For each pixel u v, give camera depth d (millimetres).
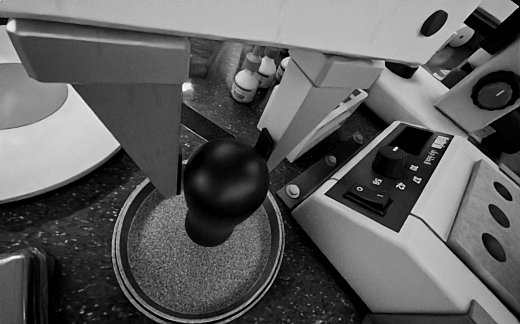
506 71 269
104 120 56
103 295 141
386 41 56
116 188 178
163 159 79
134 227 156
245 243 176
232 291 155
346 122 331
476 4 58
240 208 89
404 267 140
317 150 278
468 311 124
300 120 93
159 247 155
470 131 321
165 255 153
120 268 130
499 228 164
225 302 150
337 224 168
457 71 442
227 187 85
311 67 75
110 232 161
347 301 190
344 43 51
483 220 163
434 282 130
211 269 158
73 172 158
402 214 154
